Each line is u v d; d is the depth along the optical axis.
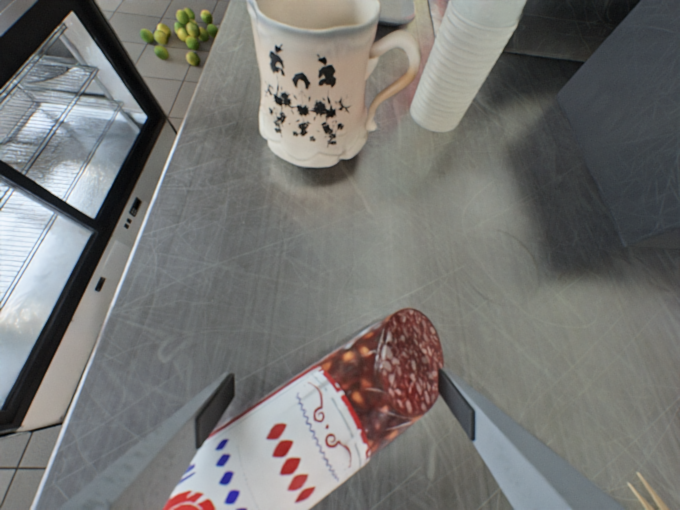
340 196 0.198
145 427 0.131
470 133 0.240
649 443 0.149
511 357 0.161
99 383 0.136
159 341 0.147
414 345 0.138
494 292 0.178
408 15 0.295
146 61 1.563
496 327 0.168
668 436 0.151
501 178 0.221
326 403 0.104
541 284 0.184
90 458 0.124
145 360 0.142
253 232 0.179
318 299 0.165
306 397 0.107
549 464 0.069
